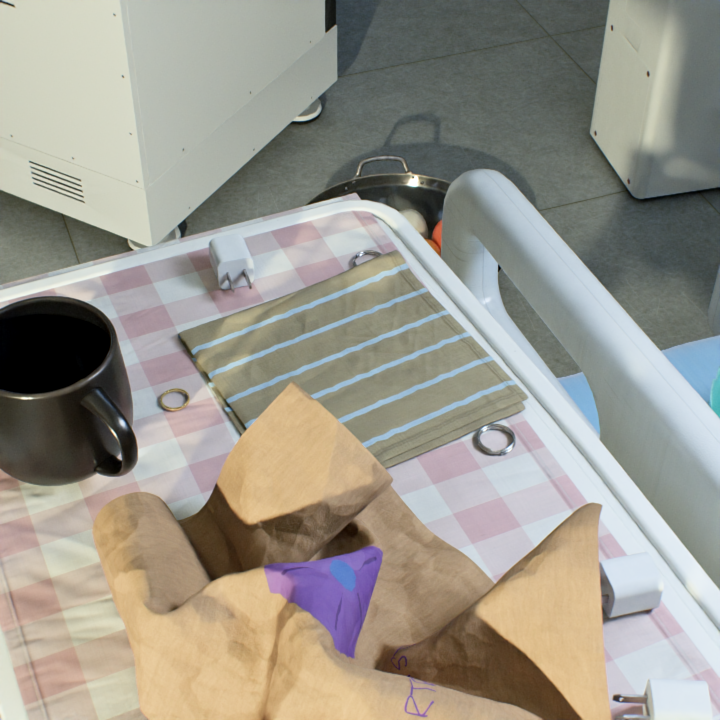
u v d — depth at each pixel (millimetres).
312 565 684
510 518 804
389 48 2987
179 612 675
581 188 2594
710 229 2499
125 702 708
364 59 2951
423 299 948
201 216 2520
